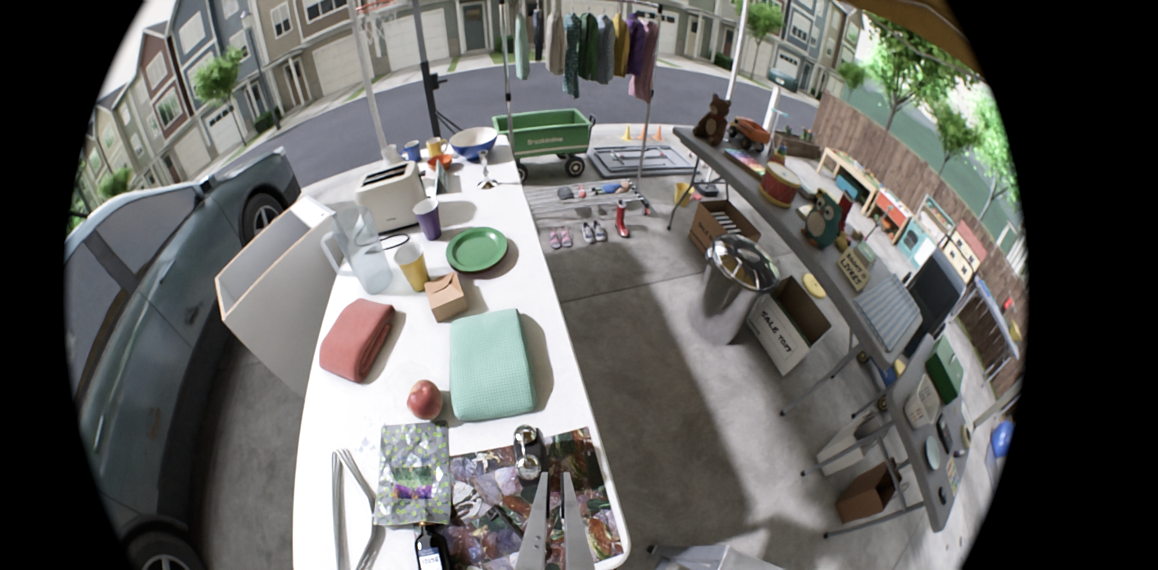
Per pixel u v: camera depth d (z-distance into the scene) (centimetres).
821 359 140.8
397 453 54.4
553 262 198.4
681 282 185.4
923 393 45.1
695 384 140.4
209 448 99.5
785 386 133.4
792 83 261.3
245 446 108.2
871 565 54.3
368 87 139.3
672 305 173.5
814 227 94.3
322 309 100.1
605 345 157.7
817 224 92.3
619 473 116.0
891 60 182.3
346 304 81.0
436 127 240.6
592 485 51.2
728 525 94.7
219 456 98.8
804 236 101.0
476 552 43.1
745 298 123.9
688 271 191.7
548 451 55.8
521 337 67.4
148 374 54.7
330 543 39.9
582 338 160.9
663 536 96.6
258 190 189.4
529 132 231.5
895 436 94.3
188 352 89.3
